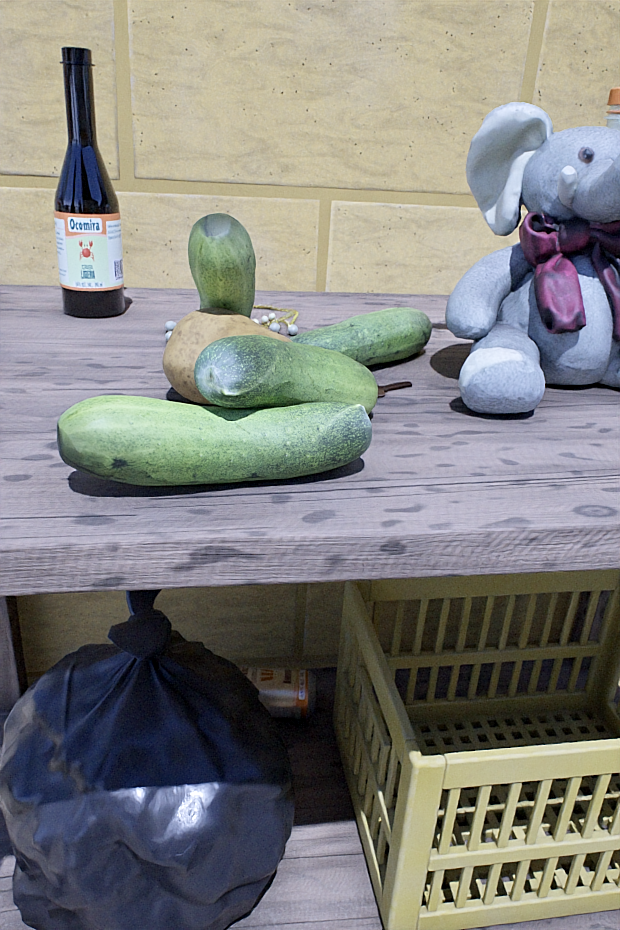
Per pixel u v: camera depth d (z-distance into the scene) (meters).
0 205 0.799
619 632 1.001
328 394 0.444
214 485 0.401
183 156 0.807
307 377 0.423
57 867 0.644
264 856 0.694
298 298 0.847
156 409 0.370
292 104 0.803
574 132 0.567
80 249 0.680
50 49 0.745
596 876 0.760
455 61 0.810
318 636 1.120
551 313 0.544
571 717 1.053
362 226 0.870
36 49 0.743
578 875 0.753
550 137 0.575
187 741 0.670
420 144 0.842
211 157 0.812
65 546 0.341
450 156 0.853
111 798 0.643
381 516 0.379
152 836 0.637
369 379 0.478
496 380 0.495
